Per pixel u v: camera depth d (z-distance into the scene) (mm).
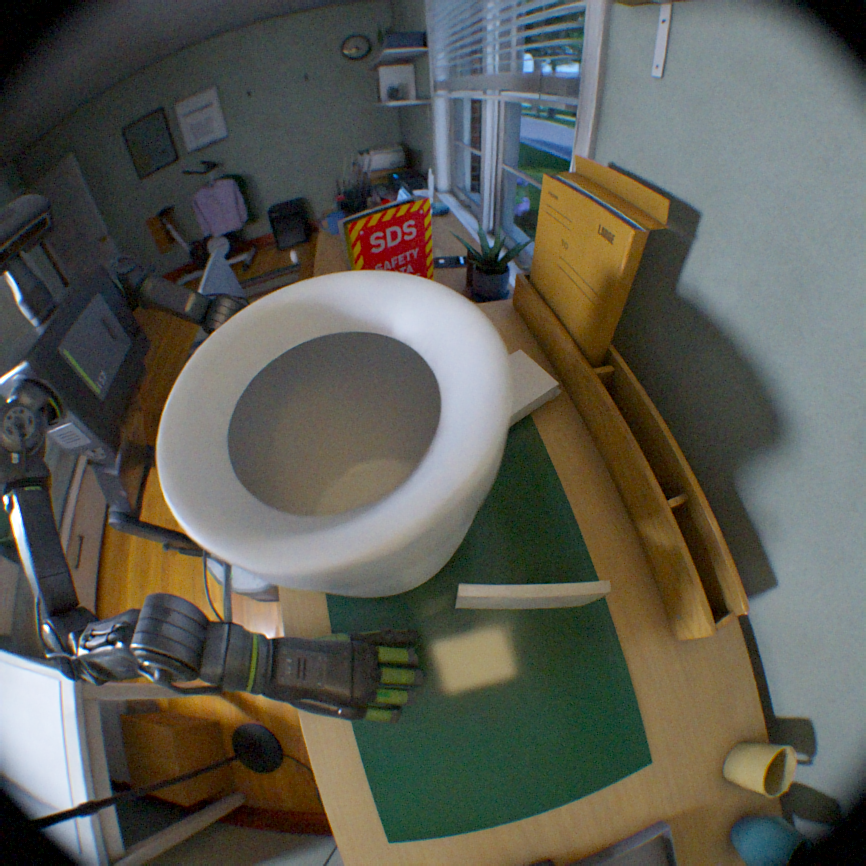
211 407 250
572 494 516
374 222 737
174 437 206
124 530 696
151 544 1278
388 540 163
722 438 439
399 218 776
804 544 269
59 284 1512
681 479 417
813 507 258
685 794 204
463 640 399
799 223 195
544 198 526
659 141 350
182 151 1841
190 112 1559
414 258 907
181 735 612
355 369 414
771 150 179
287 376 375
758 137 185
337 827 225
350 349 389
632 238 359
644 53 251
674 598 373
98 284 379
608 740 291
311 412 433
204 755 647
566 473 537
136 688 535
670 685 324
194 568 1232
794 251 220
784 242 229
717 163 271
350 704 219
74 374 337
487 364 231
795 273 231
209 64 1258
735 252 317
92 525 1188
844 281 164
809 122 110
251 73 1501
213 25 877
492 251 837
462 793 266
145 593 1128
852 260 144
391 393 445
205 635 203
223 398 263
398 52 1071
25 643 488
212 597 1164
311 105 1971
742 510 402
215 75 1374
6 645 414
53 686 301
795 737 179
